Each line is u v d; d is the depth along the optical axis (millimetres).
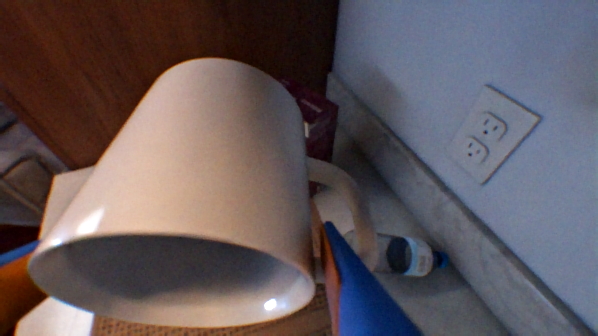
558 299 307
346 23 537
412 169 454
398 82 447
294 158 101
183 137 78
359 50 523
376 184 539
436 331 367
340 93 611
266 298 114
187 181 68
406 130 464
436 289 405
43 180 1328
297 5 506
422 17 366
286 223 77
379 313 51
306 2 509
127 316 104
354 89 582
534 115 270
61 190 520
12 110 441
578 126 244
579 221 265
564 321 291
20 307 74
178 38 464
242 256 134
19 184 1228
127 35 432
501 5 273
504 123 297
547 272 309
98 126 514
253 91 106
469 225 375
